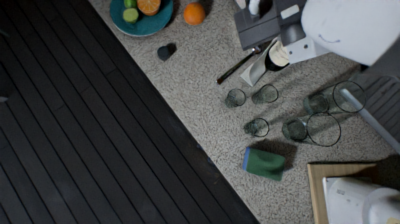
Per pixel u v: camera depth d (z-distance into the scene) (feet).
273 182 1.251
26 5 5.006
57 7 4.996
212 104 1.358
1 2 5.022
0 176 4.130
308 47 0.640
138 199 4.045
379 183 1.219
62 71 4.632
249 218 3.977
